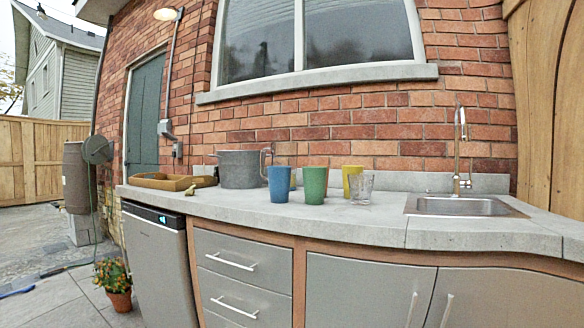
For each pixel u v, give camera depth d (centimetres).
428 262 52.6
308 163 131.9
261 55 277.5
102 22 285.6
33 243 215.7
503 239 41.1
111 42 269.2
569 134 52.5
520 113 76.9
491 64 85.5
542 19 62.7
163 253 94.4
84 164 228.8
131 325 118.0
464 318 46.6
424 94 103.6
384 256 57.8
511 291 41.6
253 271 71.3
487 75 87.3
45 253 192.7
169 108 187.5
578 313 37.6
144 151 221.6
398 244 53.4
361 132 118.4
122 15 258.8
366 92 117.0
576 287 37.4
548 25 60.5
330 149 126.0
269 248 73.1
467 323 46.1
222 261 76.6
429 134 103.5
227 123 156.9
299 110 134.0
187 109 175.4
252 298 77.1
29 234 241.3
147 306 109.4
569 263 37.5
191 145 174.7
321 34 250.9
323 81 123.2
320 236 62.4
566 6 57.0
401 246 53.1
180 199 87.6
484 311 44.2
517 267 41.3
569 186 52.2
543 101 61.0
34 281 150.2
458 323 47.2
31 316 118.9
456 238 47.0
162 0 203.5
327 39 248.1
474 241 44.8
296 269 69.3
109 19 271.9
